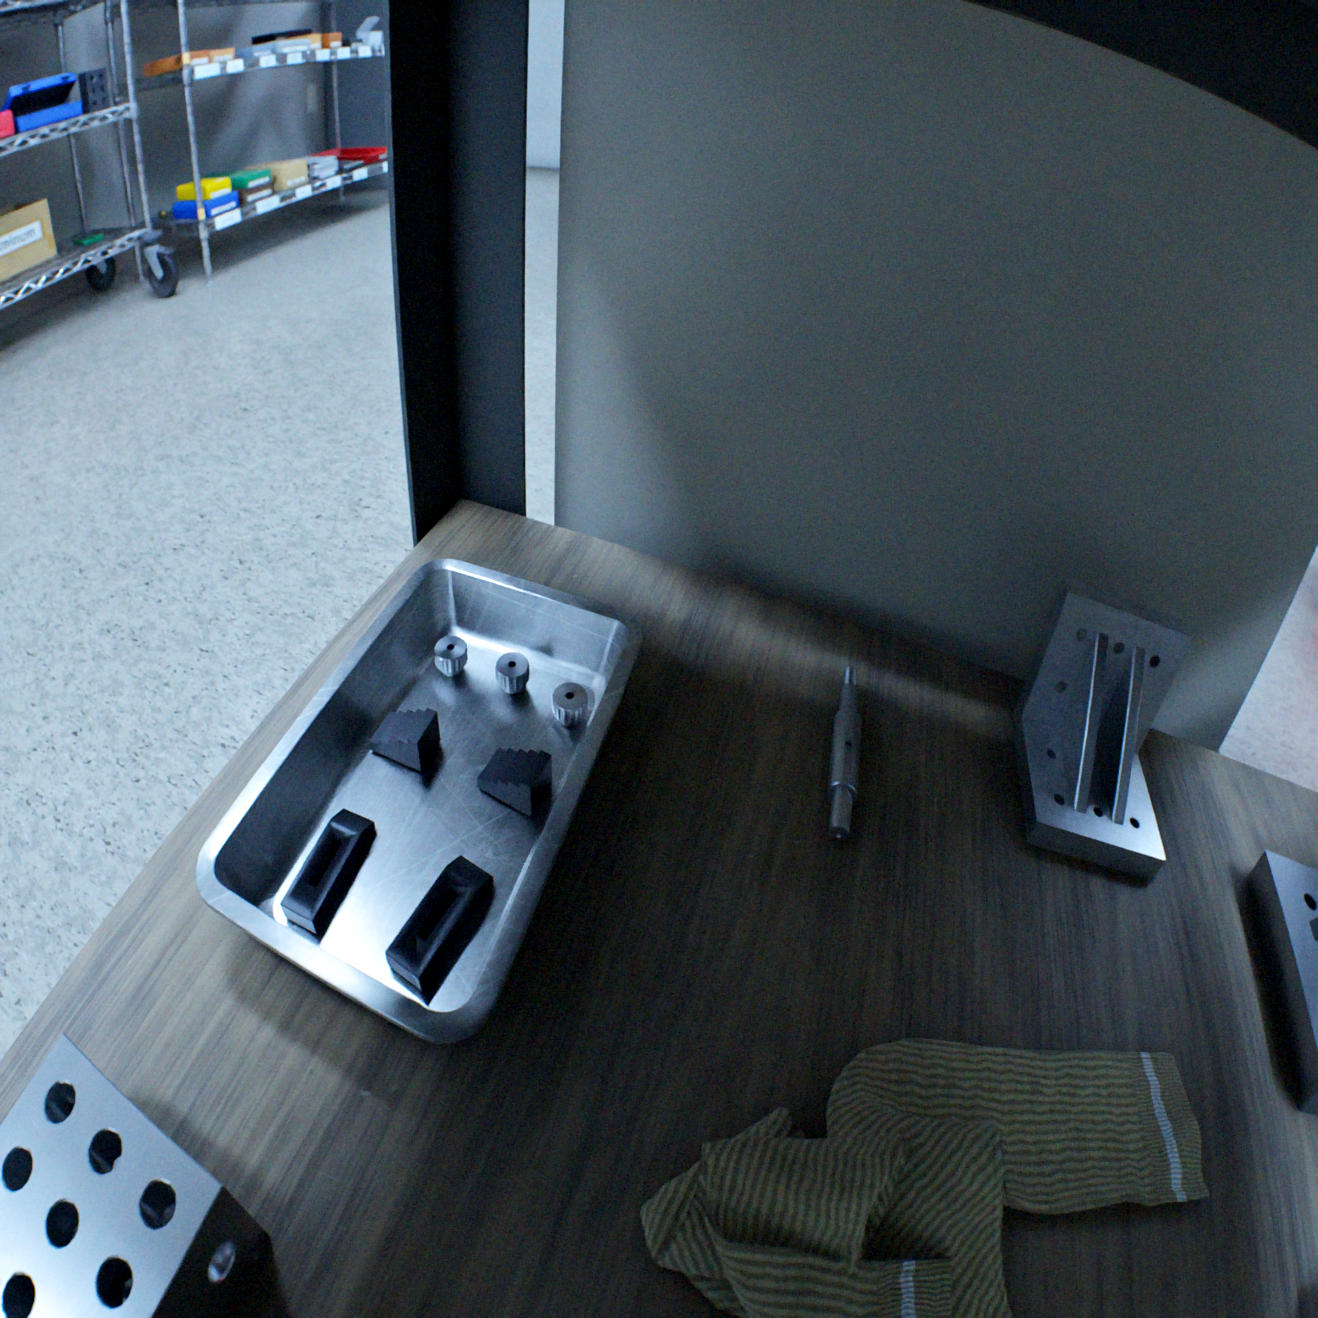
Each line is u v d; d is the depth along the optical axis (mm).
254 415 1270
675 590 553
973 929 358
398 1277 229
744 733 452
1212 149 328
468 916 340
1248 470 404
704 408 556
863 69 398
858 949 349
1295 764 792
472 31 436
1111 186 369
